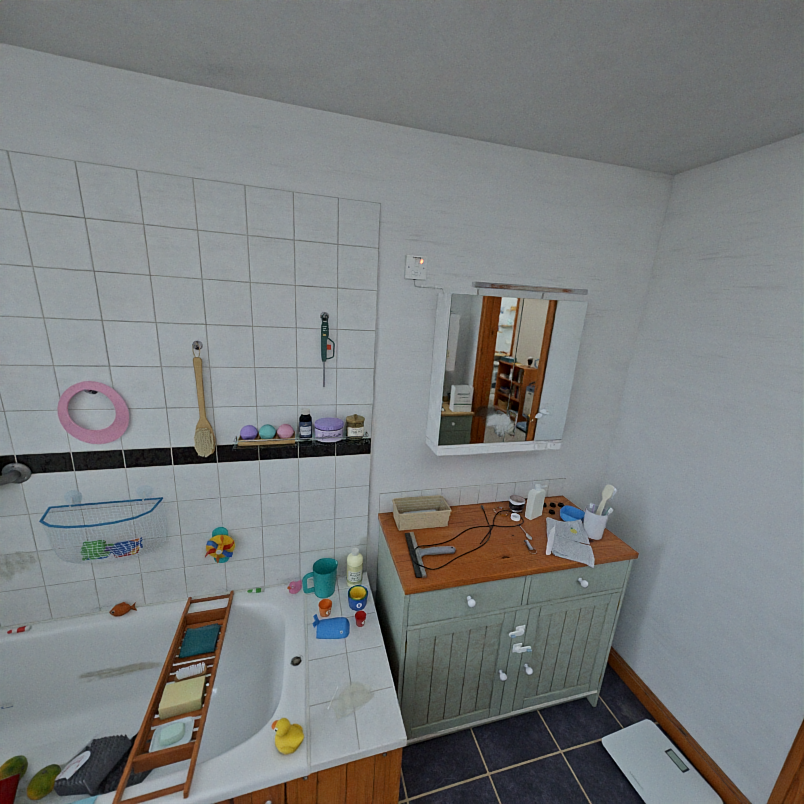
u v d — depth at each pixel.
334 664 1.300
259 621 1.536
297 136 1.210
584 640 1.608
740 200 1.371
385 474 1.636
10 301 1.129
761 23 0.775
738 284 1.377
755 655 1.353
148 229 1.166
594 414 1.851
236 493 1.471
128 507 1.380
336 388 1.461
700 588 1.525
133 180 1.124
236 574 1.568
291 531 1.580
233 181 1.198
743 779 1.406
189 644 1.358
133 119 1.096
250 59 0.973
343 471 1.566
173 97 1.106
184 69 1.039
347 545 1.671
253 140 1.182
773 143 1.281
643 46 0.849
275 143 1.199
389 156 1.295
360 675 1.268
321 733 1.098
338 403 1.478
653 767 1.523
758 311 1.320
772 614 1.301
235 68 1.016
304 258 1.302
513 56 0.900
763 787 1.348
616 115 1.143
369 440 1.559
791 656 1.257
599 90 1.019
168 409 1.322
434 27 0.820
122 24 0.882
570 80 0.981
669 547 1.645
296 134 1.207
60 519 1.331
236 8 0.805
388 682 1.250
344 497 1.601
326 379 1.439
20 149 1.054
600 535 1.575
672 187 1.611
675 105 1.077
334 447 1.526
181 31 0.889
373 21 0.814
